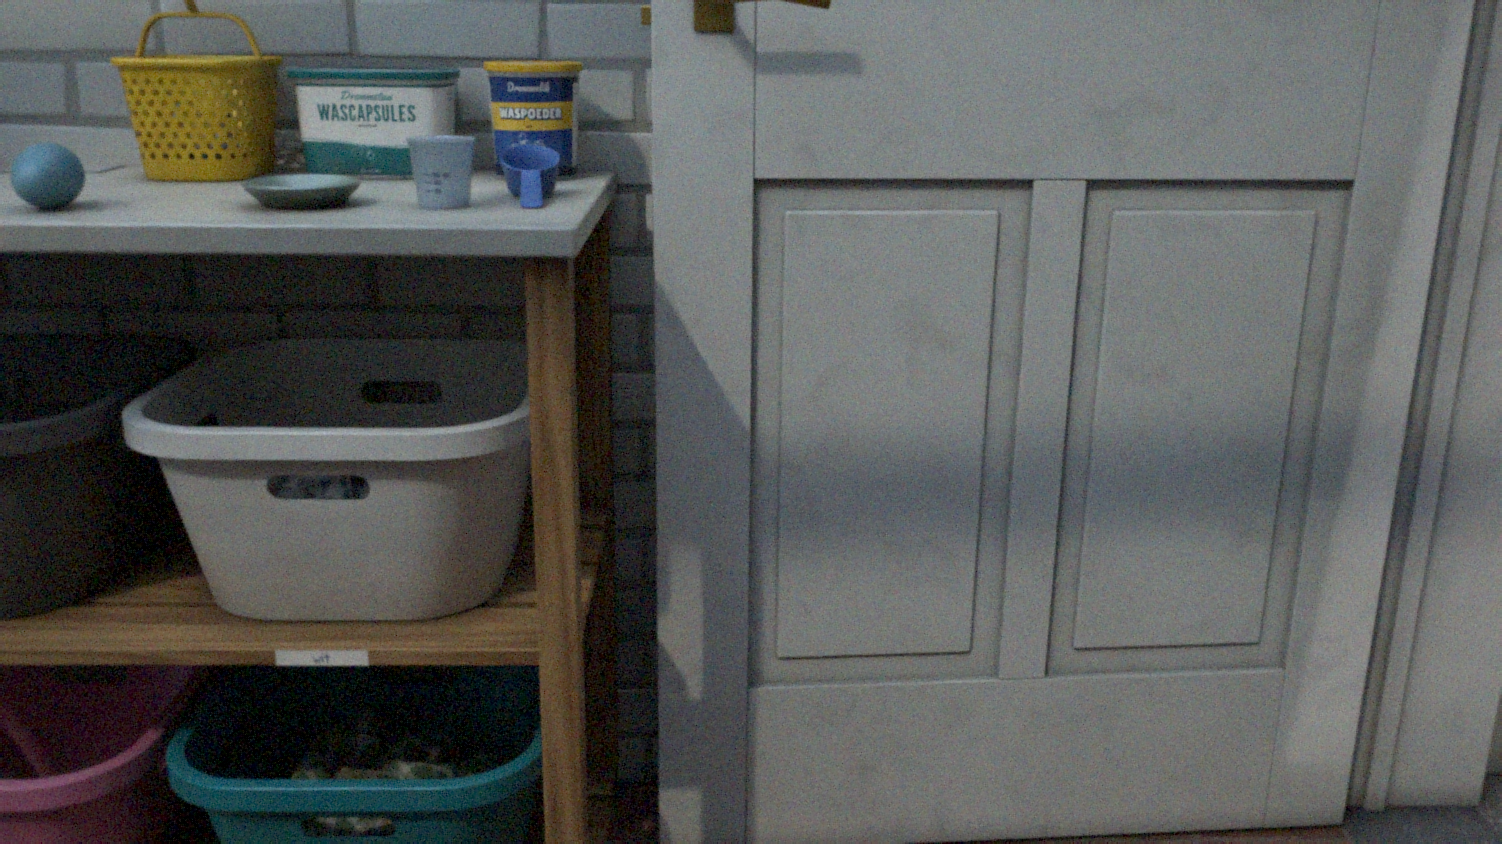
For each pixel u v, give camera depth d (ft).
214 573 4.397
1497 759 6.221
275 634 4.340
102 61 5.115
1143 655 5.485
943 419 5.084
